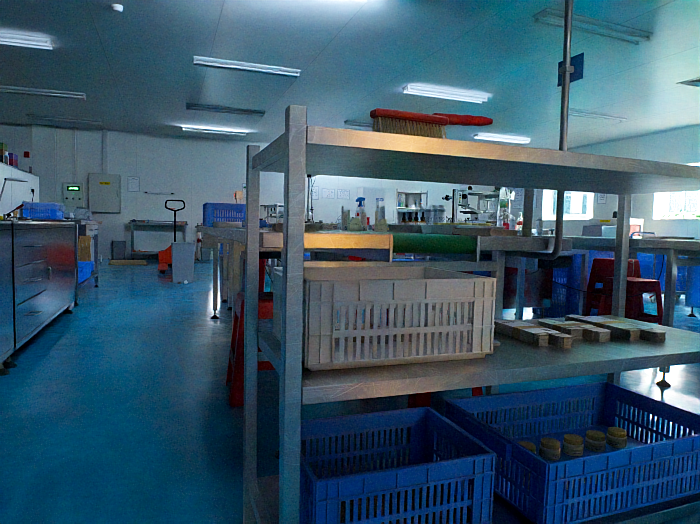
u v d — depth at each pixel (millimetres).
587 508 1111
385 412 1314
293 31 5029
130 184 10813
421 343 1002
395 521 1010
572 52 5380
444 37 5082
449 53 5542
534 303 4434
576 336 1277
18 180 3946
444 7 4390
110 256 10780
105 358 2899
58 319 4005
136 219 10909
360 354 958
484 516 1087
